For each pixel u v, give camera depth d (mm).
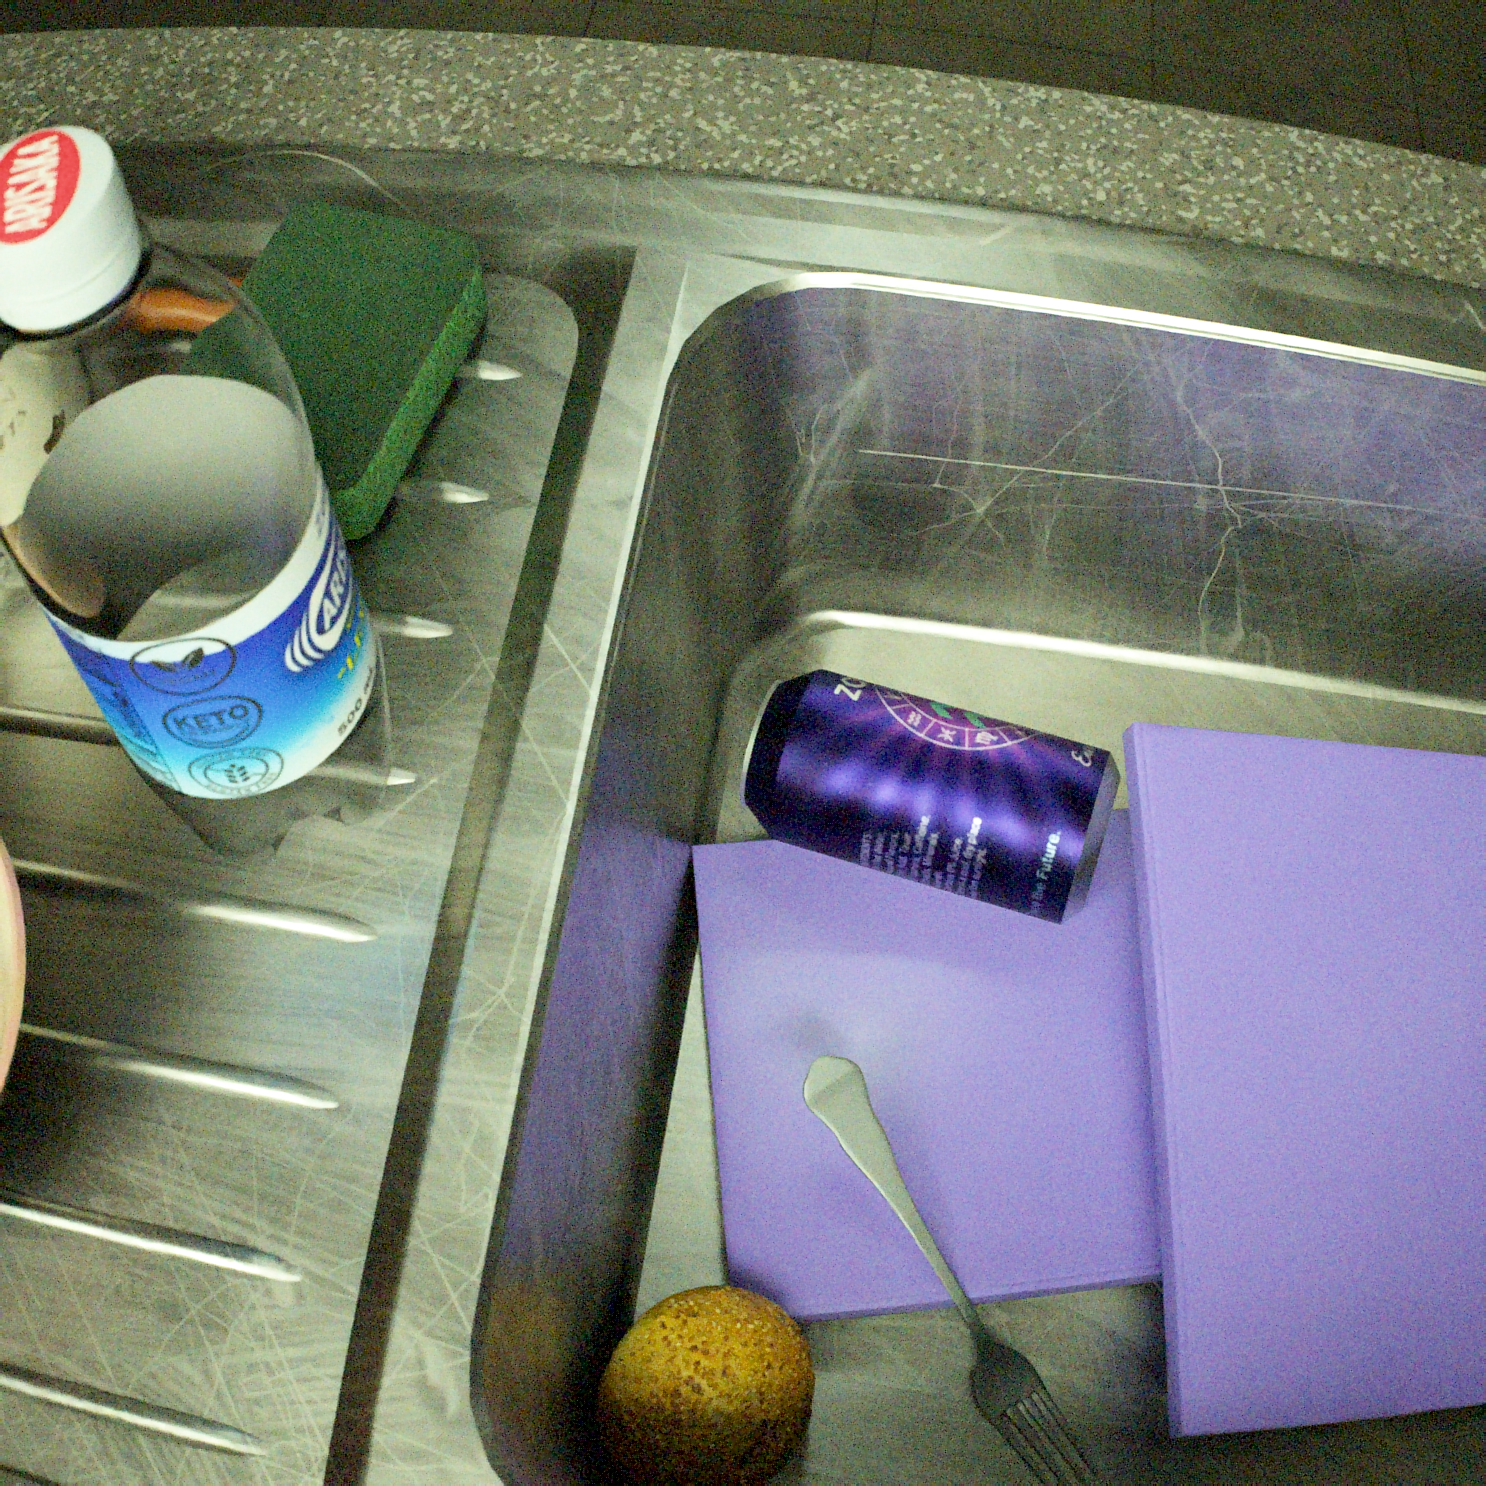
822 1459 570
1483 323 563
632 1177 602
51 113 613
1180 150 598
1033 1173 592
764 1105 606
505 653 511
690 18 1924
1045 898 608
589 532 523
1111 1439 572
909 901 646
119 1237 434
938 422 616
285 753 431
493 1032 456
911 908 644
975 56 1898
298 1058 459
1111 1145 597
